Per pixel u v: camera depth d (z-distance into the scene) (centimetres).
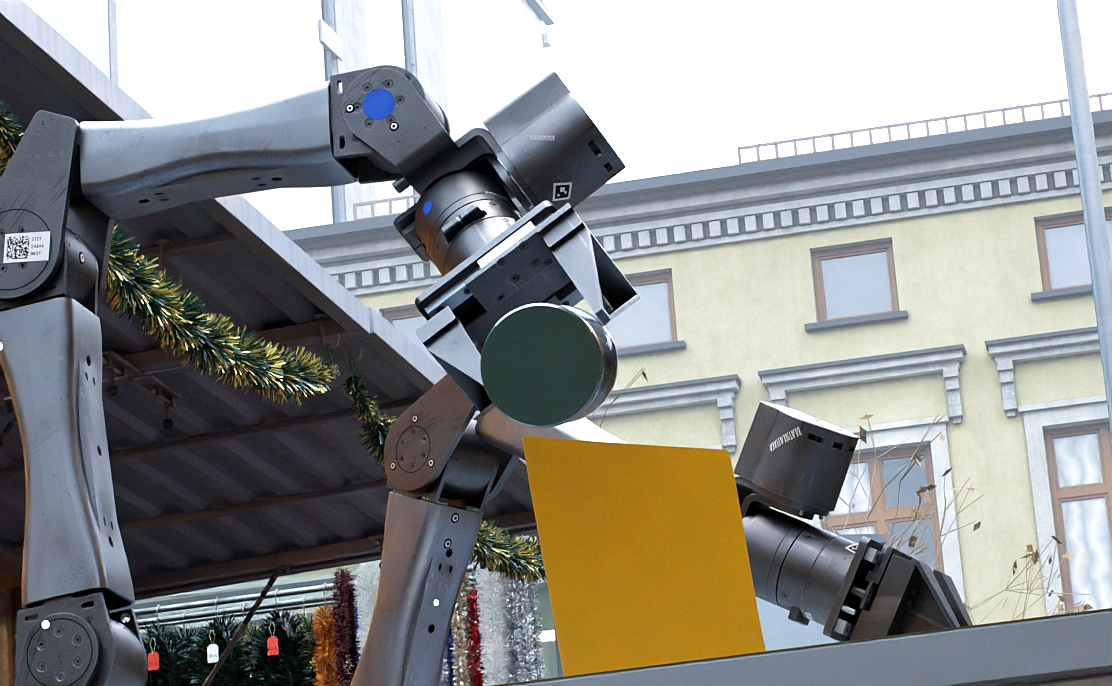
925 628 215.9
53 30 428.8
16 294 198.8
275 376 510.8
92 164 200.8
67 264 200.1
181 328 473.9
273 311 551.5
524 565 653.3
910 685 145.4
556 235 185.9
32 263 199.1
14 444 609.8
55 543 194.0
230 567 711.7
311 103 198.0
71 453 195.7
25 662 191.8
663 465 200.1
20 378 197.7
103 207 202.9
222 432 615.1
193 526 686.4
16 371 197.9
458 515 244.2
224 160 198.8
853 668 146.4
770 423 222.6
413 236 197.0
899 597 214.8
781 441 220.6
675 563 197.2
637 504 197.8
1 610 734.5
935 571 219.6
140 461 634.2
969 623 218.5
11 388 197.9
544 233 186.5
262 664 772.6
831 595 217.8
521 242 186.5
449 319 186.0
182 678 787.4
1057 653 144.0
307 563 709.5
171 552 704.0
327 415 610.3
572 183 193.7
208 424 614.2
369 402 564.1
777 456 220.6
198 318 474.2
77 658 191.0
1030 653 144.3
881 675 145.9
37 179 200.6
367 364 584.2
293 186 202.3
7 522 668.1
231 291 539.3
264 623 776.3
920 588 216.7
